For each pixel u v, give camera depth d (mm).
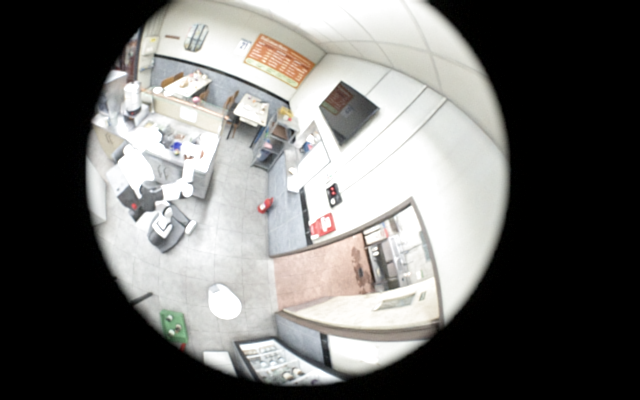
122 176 269
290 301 1448
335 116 1377
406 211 2989
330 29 984
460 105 324
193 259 1125
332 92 1562
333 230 1024
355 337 390
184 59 1704
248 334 763
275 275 1657
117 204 586
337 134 1273
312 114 2022
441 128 495
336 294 1882
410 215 2838
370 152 994
